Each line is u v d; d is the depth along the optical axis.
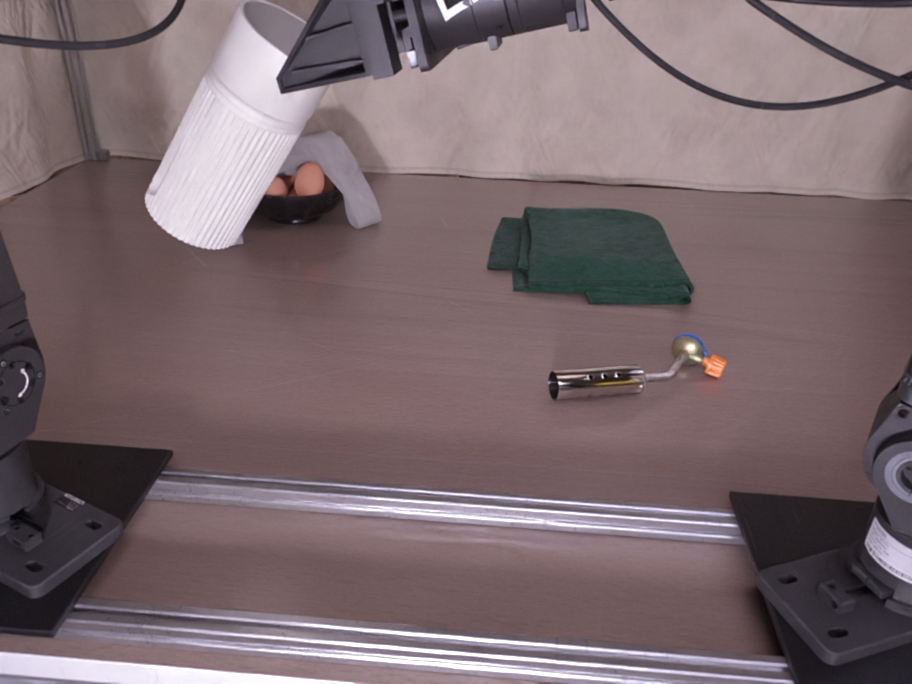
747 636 0.535
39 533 0.538
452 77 1.372
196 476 0.636
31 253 1.068
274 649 0.503
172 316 0.920
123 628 0.503
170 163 0.624
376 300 0.975
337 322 0.920
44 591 0.512
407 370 0.829
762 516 0.604
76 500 0.579
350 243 1.138
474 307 0.967
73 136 1.420
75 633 0.510
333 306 0.957
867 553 0.526
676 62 1.333
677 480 0.681
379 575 0.573
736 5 1.276
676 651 0.497
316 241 1.141
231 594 0.553
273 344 0.869
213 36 1.364
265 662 0.504
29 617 0.497
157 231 1.155
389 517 0.625
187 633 0.501
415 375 0.821
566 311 0.965
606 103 1.368
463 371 0.831
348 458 0.693
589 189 1.401
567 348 0.883
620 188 1.412
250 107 0.554
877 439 0.485
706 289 1.037
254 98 0.549
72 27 1.357
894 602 0.509
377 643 0.495
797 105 0.537
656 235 1.117
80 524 0.558
